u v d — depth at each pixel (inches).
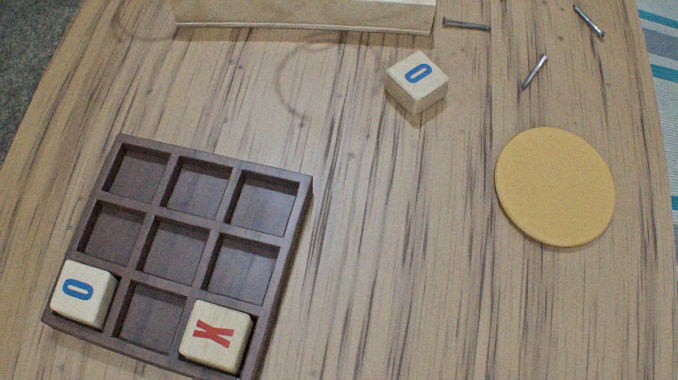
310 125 17.50
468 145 17.25
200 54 18.74
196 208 15.95
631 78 18.61
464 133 17.43
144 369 14.26
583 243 15.59
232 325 13.53
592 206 16.07
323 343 14.67
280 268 14.73
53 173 16.78
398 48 18.86
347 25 18.94
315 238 15.93
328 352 14.57
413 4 17.77
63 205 16.30
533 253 15.74
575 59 18.87
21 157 17.04
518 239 15.93
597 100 18.11
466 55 18.78
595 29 19.32
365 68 18.47
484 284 15.36
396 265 15.60
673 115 38.54
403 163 16.96
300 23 18.98
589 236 15.62
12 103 38.86
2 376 13.95
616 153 17.21
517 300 15.15
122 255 15.31
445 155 17.09
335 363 14.44
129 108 17.81
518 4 19.96
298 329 14.83
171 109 17.77
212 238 15.06
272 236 15.10
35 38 41.70
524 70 18.57
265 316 14.17
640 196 16.55
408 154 17.09
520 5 19.94
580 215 15.95
